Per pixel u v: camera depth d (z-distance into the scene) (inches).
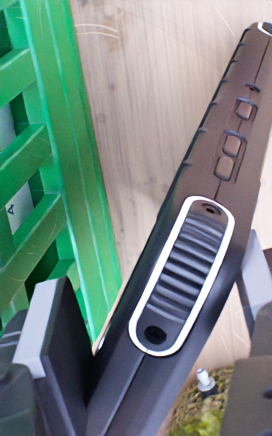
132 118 13.61
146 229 14.42
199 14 12.65
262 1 12.36
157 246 6.00
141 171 13.97
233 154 7.51
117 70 13.32
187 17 12.71
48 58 11.90
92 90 13.56
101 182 13.95
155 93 13.34
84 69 13.44
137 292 6.00
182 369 6.15
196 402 14.81
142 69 13.22
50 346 5.91
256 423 3.99
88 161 13.35
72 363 6.46
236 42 12.70
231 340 14.98
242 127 8.13
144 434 6.47
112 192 14.26
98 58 13.31
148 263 5.99
